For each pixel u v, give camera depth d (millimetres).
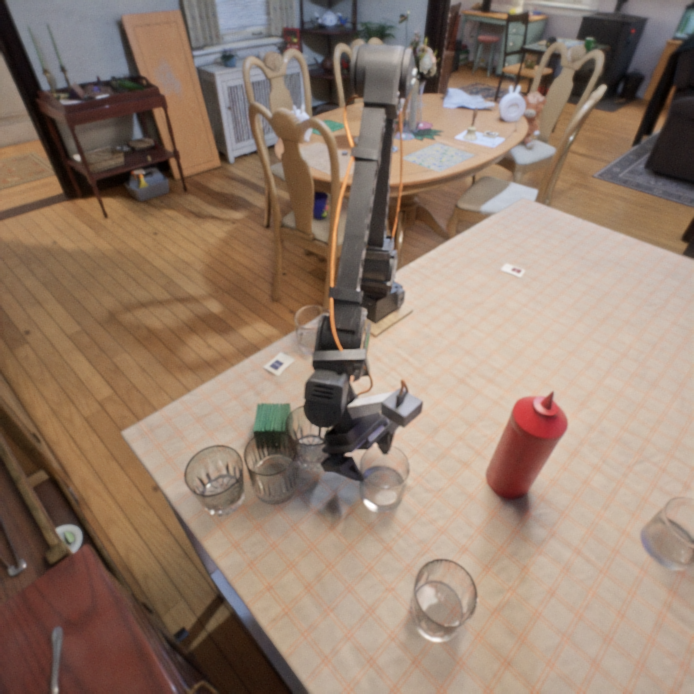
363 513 734
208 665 1332
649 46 5672
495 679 575
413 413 589
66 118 2813
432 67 2341
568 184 3899
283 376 952
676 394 936
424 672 579
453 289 1193
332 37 4472
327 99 4855
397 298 1063
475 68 6982
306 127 1790
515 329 1078
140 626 661
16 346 2303
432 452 822
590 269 1275
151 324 2448
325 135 1770
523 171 3077
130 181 3448
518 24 6081
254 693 1286
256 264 2896
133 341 2347
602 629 619
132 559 1548
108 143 3513
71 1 2935
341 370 652
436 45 3801
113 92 3087
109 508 1680
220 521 720
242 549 688
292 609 630
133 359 2251
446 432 855
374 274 958
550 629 618
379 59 619
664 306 1156
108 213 3359
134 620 648
